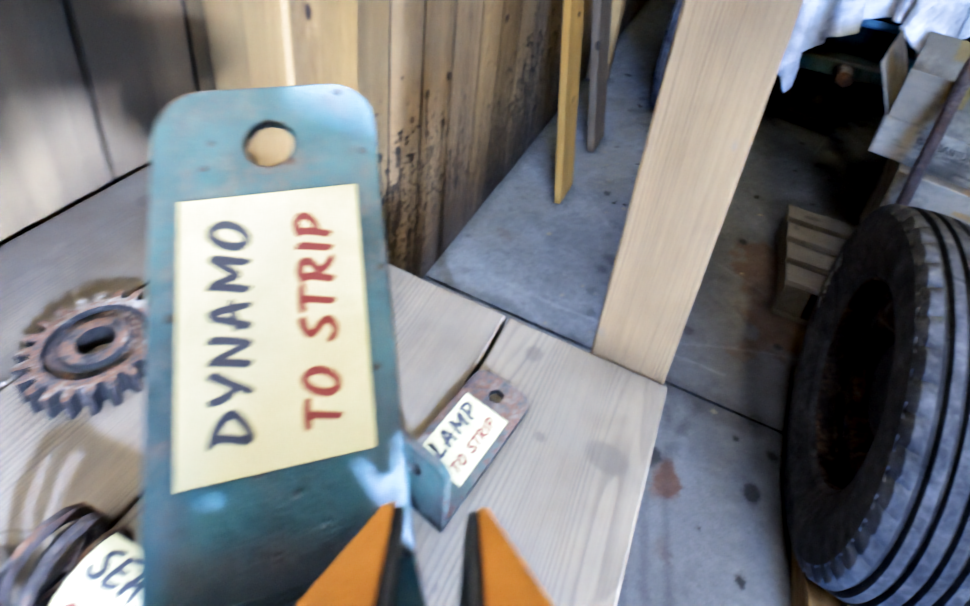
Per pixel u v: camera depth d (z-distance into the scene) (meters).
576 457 0.461
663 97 0.420
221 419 0.131
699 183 0.435
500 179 2.174
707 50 0.393
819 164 2.540
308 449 0.133
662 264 0.478
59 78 0.612
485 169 1.978
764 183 2.365
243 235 0.144
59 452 0.423
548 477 0.445
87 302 0.536
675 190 0.446
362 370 0.141
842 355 1.336
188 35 0.747
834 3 2.004
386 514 0.098
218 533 0.124
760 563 1.174
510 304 1.682
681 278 0.476
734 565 1.166
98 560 0.323
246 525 0.126
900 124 1.523
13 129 0.585
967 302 0.901
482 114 1.802
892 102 1.592
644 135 2.594
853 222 2.201
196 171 0.147
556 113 2.681
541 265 1.831
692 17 0.389
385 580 0.082
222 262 0.141
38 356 0.462
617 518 0.426
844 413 1.250
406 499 0.135
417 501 0.408
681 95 0.413
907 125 1.514
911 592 0.847
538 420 0.484
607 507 0.431
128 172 0.719
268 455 0.131
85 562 0.321
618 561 0.402
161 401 0.129
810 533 1.040
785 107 2.981
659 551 1.173
